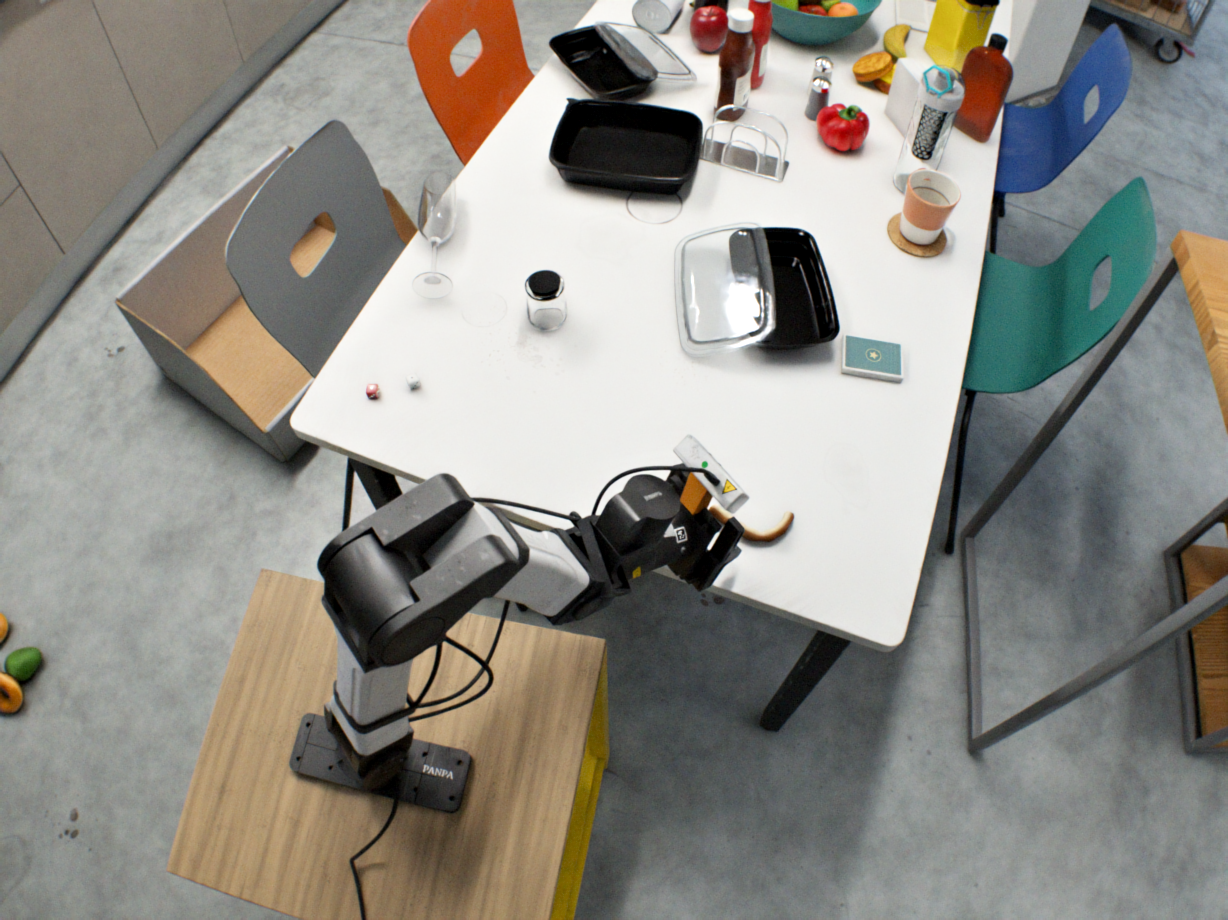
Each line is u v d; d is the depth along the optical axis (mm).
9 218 1857
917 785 1602
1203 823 1525
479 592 620
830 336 1165
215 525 1865
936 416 1155
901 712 1677
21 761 1566
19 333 2077
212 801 874
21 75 1715
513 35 1816
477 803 888
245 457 1953
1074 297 1500
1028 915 1459
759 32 1391
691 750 1643
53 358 2103
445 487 637
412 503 629
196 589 1787
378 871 847
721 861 1535
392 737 770
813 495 1094
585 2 2898
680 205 1345
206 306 2095
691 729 1663
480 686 953
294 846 856
